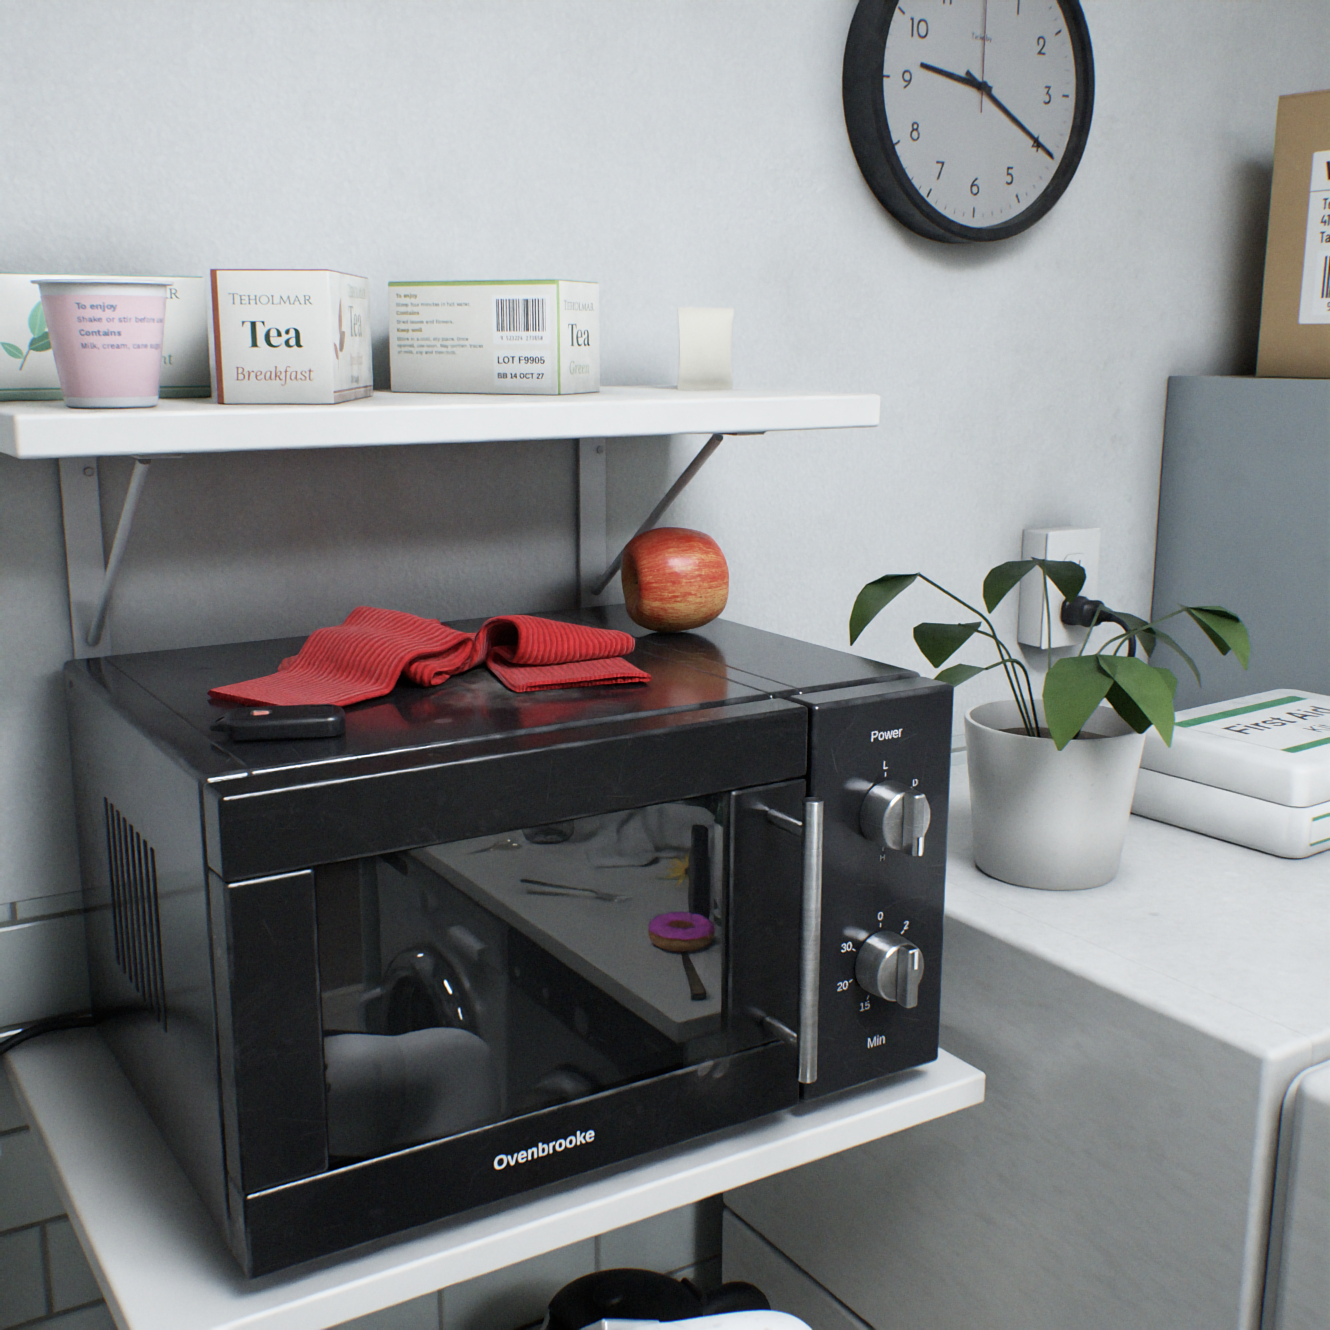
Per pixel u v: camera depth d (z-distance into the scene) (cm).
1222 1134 88.4
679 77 120.3
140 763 84.5
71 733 100.8
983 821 112.0
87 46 97.7
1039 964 99.6
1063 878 109.5
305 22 104.5
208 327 104.8
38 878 105.5
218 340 85.7
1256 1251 87.8
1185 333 156.0
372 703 88.9
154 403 82.8
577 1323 112.7
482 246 114.2
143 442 78.7
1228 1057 87.5
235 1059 74.4
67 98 97.6
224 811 71.7
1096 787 107.5
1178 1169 91.5
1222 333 158.9
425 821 77.4
